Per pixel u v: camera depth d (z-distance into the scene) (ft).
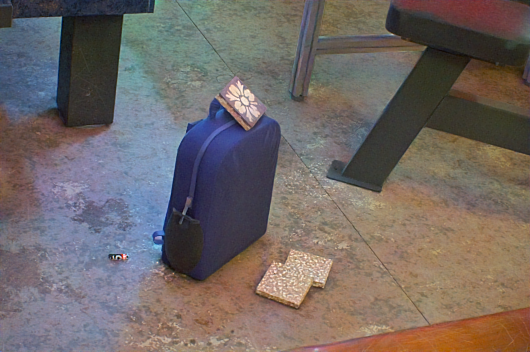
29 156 10.011
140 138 10.602
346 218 9.916
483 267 9.524
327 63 12.762
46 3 9.266
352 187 10.390
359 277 9.129
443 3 9.294
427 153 11.207
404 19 9.112
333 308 8.705
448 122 9.897
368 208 10.104
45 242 8.892
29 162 9.921
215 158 8.206
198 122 8.554
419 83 9.796
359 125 11.519
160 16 13.246
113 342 7.947
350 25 13.888
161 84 11.666
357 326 8.545
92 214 9.349
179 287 8.648
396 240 9.703
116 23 10.111
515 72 13.413
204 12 13.550
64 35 10.322
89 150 10.264
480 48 9.035
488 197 10.608
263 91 11.876
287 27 13.519
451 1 9.369
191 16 13.381
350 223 9.851
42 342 7.818
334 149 10.984
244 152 8.356
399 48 11.931
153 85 11.618
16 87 11.138
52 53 11.942
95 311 8.226
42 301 8.226
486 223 10.178
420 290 9.089
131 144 10.477
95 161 10.109
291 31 13.428
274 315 8.517
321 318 8.570
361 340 2.818
